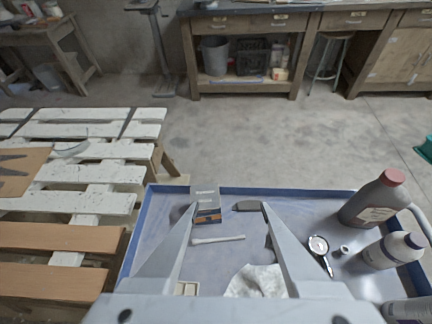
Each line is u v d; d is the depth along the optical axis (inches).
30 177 34.11
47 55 110.22
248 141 78.39
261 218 24.72
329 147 74.50
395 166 68.00
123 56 108.01
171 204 26.49
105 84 109.34
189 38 74.52
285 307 3.44
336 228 23.54
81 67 114.45
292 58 98.93
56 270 25.15
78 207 30.36
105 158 36.63
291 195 26.08
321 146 74.99
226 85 88.71
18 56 108.36
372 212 20.11
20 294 23.75
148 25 95.65
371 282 20.14
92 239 27.29
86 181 33.21
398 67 78.02
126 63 111.00
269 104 91.69
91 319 3.33
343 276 20.57
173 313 3.39
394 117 82.43
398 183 16.63
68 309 39.05
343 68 95.15
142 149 36.96
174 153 76.55
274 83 86.58
